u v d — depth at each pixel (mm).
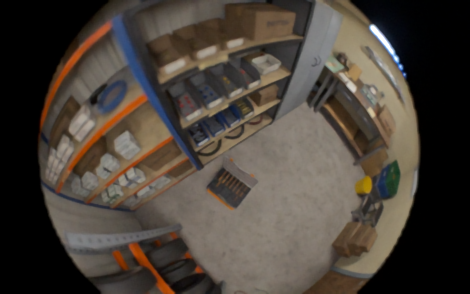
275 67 1164
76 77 424
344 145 1989
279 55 1216
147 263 651
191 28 680
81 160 718
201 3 604
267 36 739
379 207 1126
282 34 775
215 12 729
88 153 743
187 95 1100
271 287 1261
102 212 990
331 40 973
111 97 585
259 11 529
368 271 401
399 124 924
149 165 1172
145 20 515
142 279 355
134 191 1246
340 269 1026
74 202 616
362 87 1249
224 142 1901
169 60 657
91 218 763
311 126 2107
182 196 1753
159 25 612
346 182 1762
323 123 2134
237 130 1962
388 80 819
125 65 700
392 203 962
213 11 713
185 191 1777
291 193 1753
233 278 1351
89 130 500
